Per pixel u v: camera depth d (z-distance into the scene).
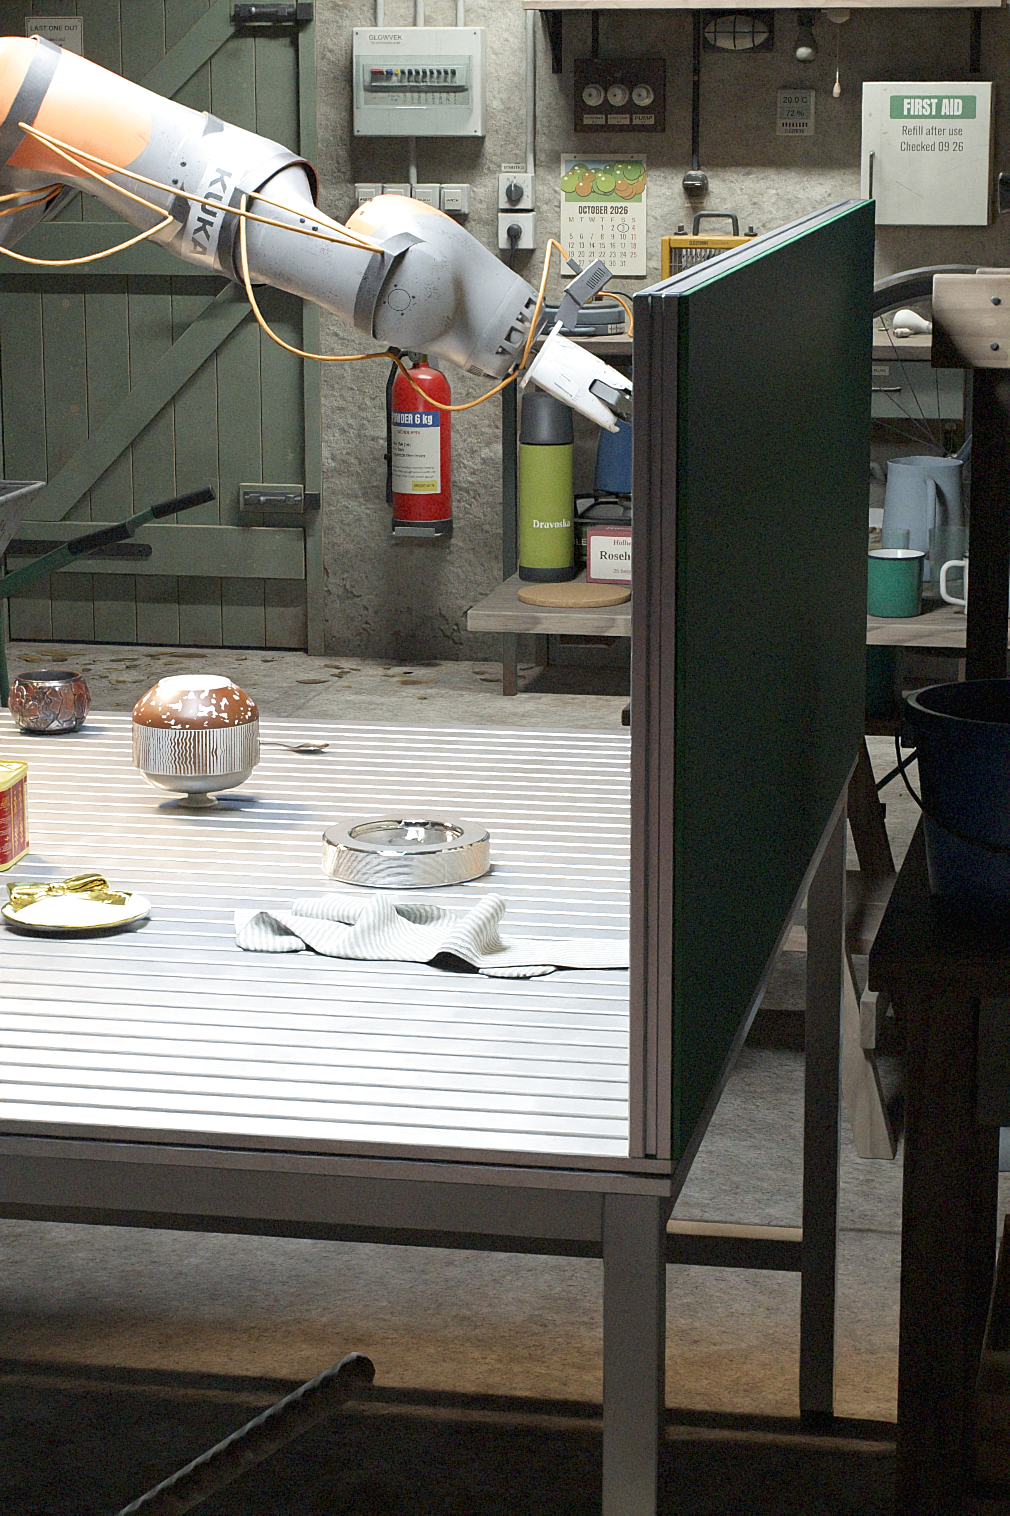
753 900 2.543
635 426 2.085
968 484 7.499
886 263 7.860
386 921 2.707
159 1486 1.160
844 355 3.127
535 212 8.007
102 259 8.255
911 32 7.738
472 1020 2.501
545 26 7.910
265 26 8.072
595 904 2.840
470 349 3.093
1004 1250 3.289
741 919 2.469
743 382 2.356
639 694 2.121
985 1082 2.821
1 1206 3.787
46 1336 3.917
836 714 3.187
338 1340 3.903
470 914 2.654
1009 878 2.815
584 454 8.105
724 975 2.377
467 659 8.274
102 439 8.354
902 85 7.632
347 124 8.057
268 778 3.339
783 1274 4.111
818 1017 3.553
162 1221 3.752
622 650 8.187
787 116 7.814
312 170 3.128
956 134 7.630
